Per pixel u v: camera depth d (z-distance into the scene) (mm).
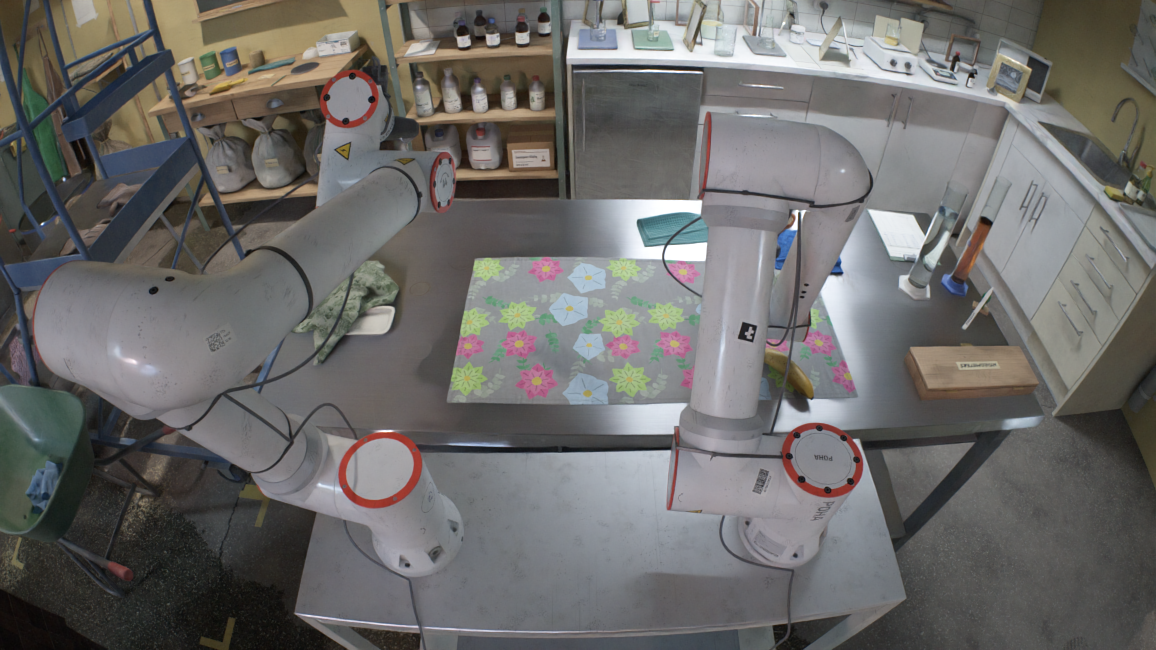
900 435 1014
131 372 338
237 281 394
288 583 1595
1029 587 1471
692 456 722
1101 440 1843
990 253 2455
